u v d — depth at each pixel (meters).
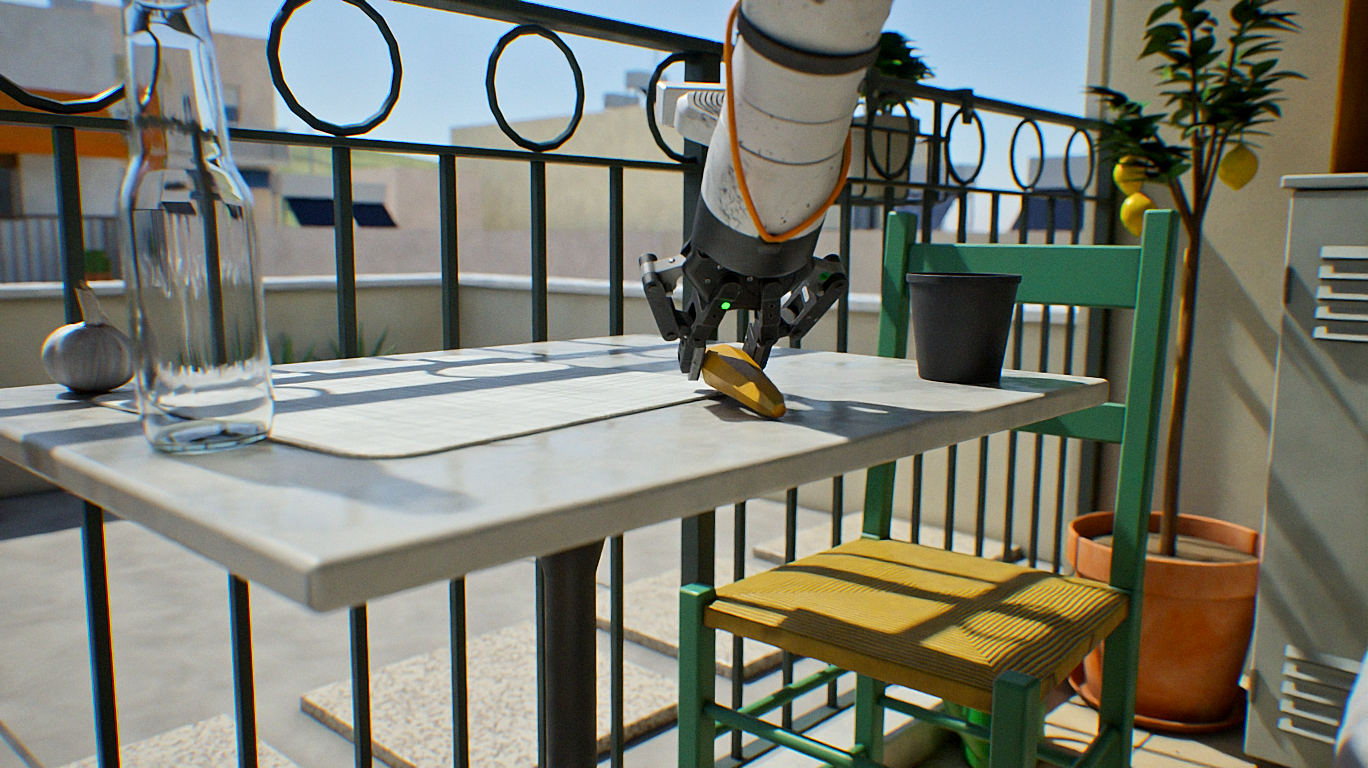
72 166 0.766
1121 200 2.110
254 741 0.911
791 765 1.534
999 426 0.697
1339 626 1.510
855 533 2.889
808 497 3.254
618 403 0.670
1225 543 1.970
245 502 0.427
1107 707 1.194
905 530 2.923
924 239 1.631
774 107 0.536
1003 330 0.792
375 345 4.191
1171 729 1.792
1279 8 1.889
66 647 2.130
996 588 1.166
